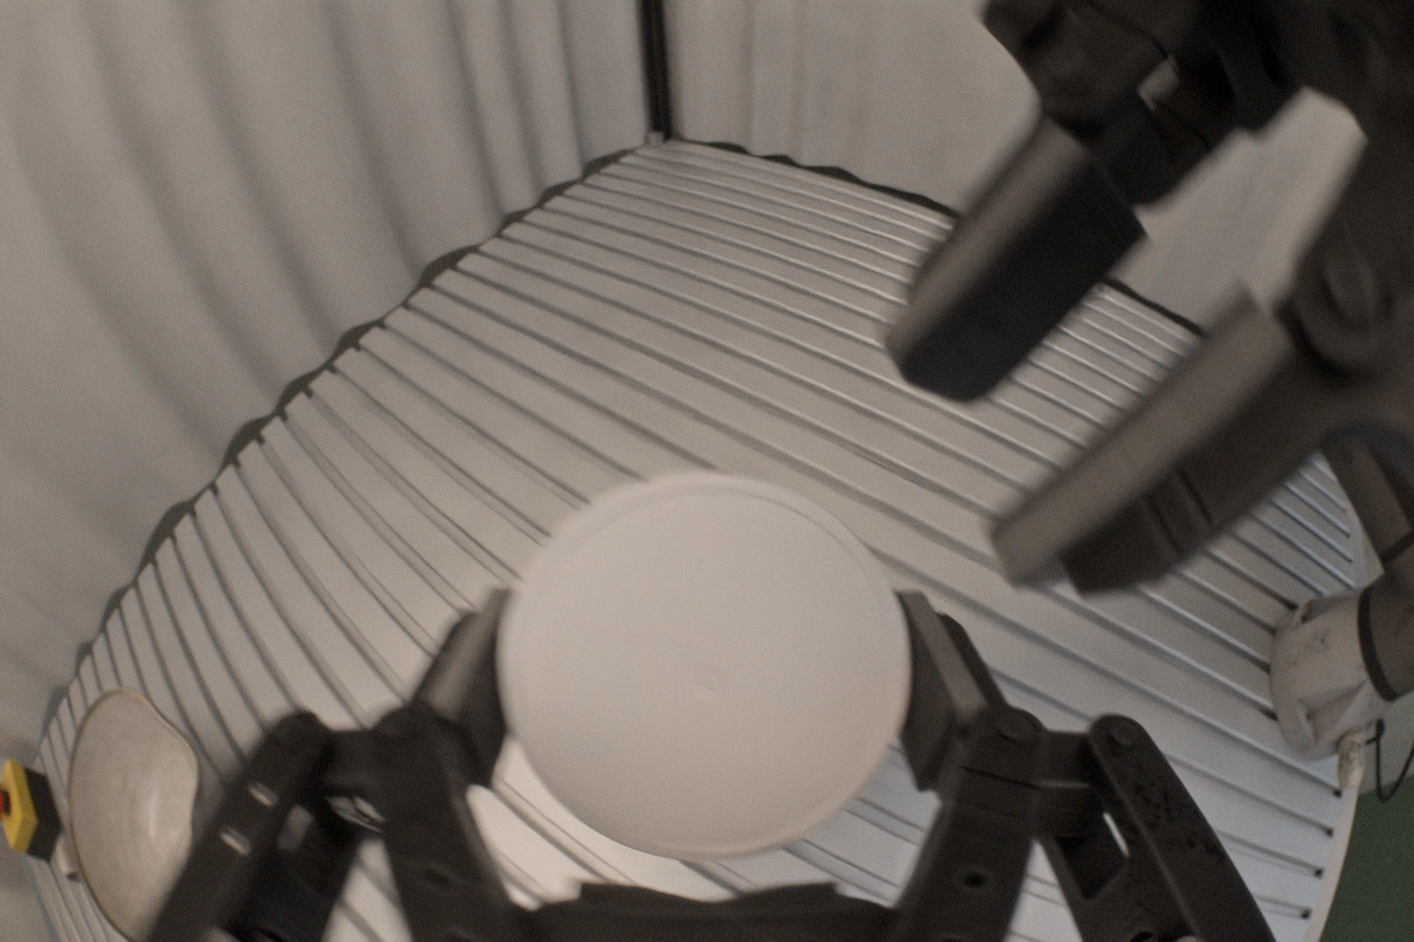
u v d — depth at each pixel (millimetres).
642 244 526
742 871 223
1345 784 144
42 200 138
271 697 264
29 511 196
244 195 304
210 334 330
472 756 79
